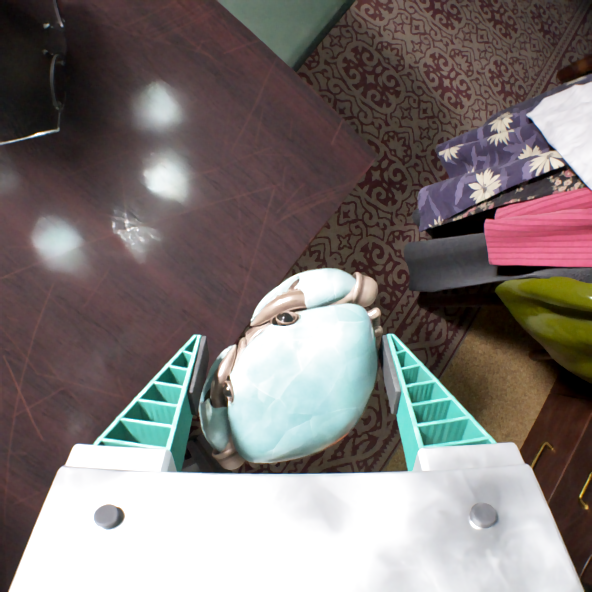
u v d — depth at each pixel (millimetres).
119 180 303
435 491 103
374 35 1089
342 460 1030
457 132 1182
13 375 274
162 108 314
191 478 106
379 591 83
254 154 341
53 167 286
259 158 342
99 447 127
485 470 107
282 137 350
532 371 1283
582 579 780
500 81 1258
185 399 152
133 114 307
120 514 96
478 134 900
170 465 127
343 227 1041
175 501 100
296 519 97
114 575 84
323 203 362
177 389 155
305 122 357
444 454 126
